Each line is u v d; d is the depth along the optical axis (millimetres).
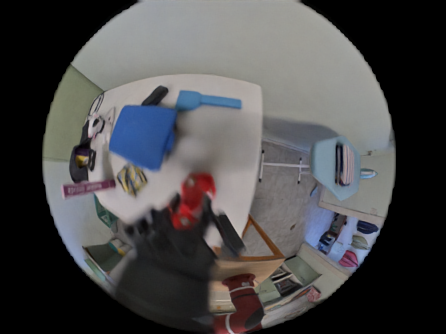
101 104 214
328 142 227
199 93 238
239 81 255
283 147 1152
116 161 214
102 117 213
